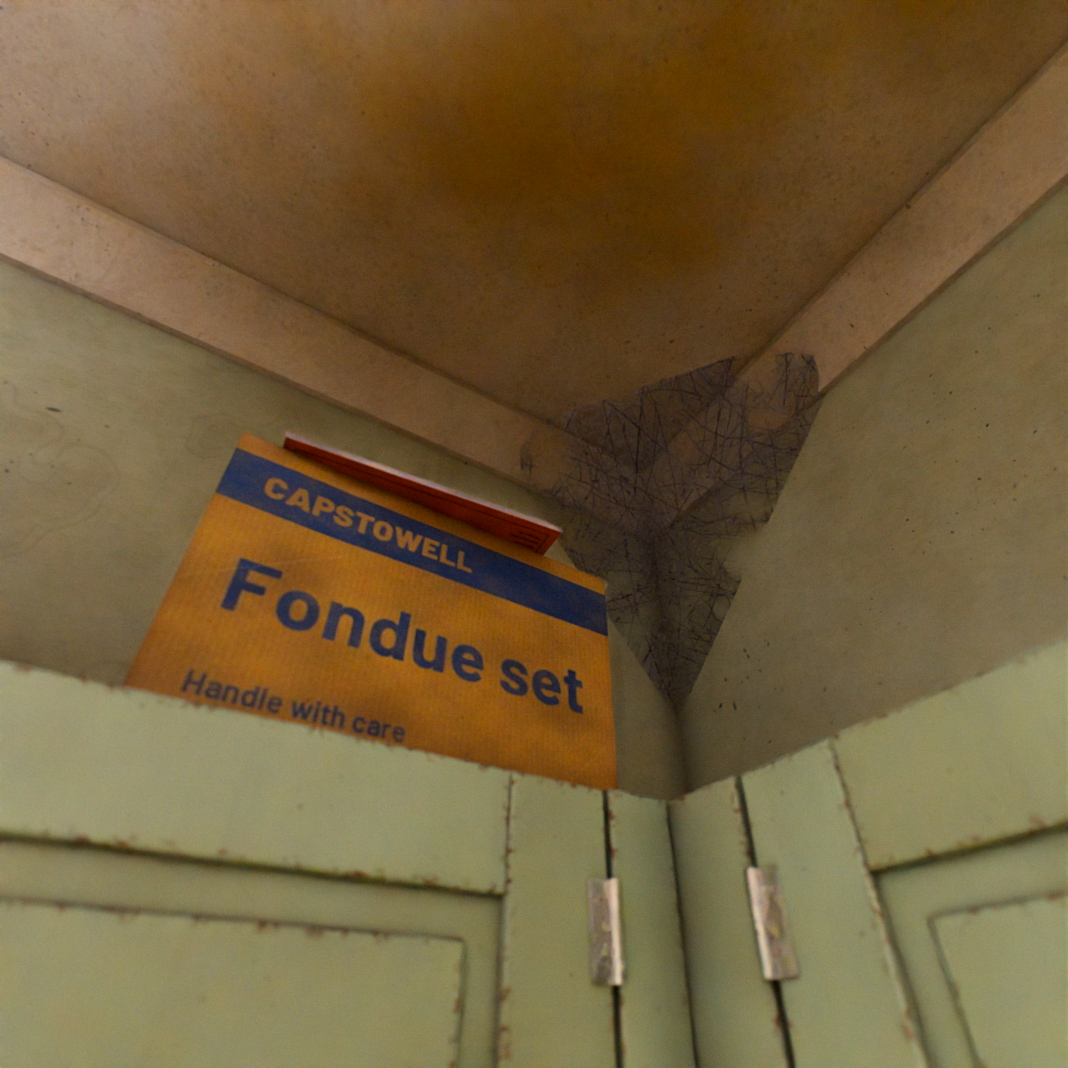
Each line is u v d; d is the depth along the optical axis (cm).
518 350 88.4
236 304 80.7
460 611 43.9
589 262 78.8
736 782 34.5
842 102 65.9
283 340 83.7
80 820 22.8
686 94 65.3
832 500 77.7
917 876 25.3
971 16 60.6
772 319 84.9
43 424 63.0
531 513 95.9
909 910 25.1
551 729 42.7
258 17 60.4
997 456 61.5
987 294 68.8
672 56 62.8
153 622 32.1
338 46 62.1
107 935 21.7
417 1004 25.4
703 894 33.5
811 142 68.7
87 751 24.1
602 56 62.8
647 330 86.1
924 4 59.9
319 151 69.2
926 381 71.7
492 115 66.6
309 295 82.0
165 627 32.3
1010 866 22.7
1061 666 23.0
